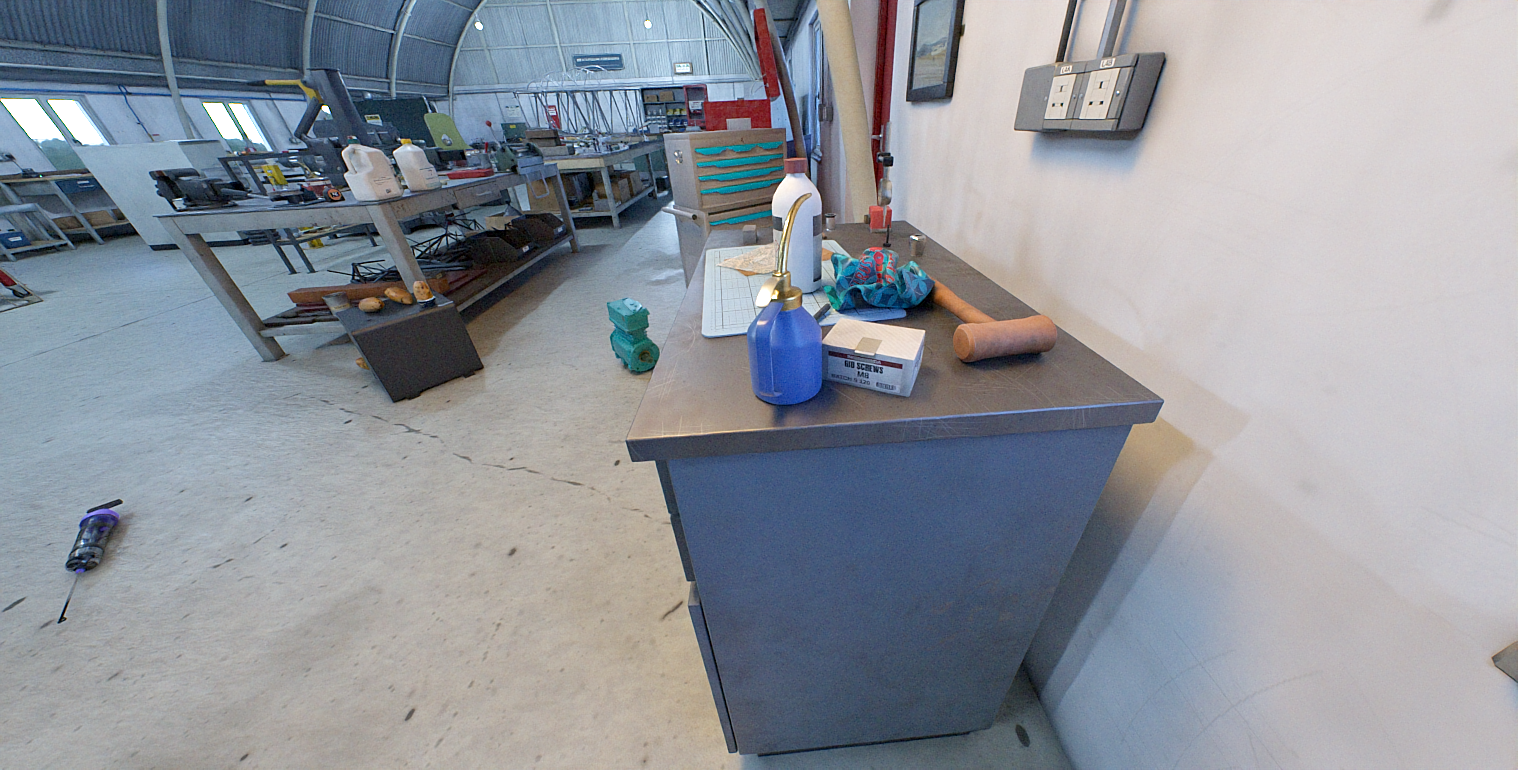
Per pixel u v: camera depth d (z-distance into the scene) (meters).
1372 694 0.388
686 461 0.428
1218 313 0.504
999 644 0.659
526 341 2.600
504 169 3.289
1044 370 0.474
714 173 2.092
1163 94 0.554
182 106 6.955
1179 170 0.540
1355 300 0.384
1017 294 0.913
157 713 0.963
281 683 1.010
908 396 0.439
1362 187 0.374
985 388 0.448
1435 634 0.347
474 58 12.750
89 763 0.886
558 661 1.033
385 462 1.686
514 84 13.049
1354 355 0.387
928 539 0.517
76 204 6.065
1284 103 0.426
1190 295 0.536
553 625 1.109
